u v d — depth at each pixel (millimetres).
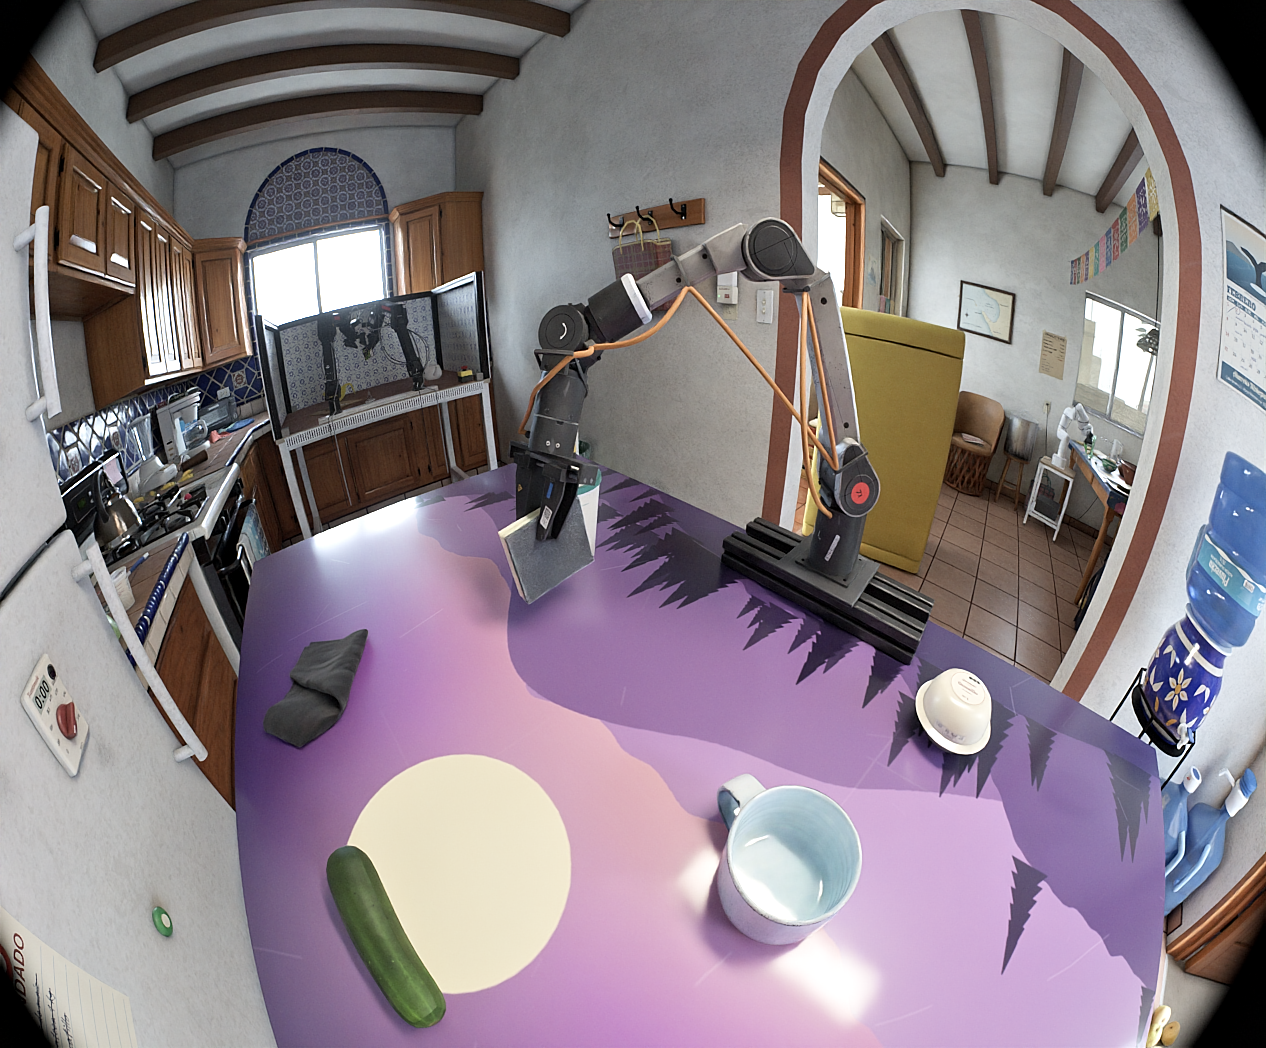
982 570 2104
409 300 2516
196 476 1192
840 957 199
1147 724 380
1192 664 272
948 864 233
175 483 1145
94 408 695
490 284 2911
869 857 264
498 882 272
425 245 2629
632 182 1621
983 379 3020
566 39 1509
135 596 479
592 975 212
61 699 119
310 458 2446
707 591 608
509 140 2187
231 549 1021
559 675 477
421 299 2573
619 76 1409
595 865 290
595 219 1877
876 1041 133
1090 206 1415
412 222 2549
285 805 289
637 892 270
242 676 423
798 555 592
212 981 151
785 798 281
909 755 342
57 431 439
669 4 1050
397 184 2607
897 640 455
